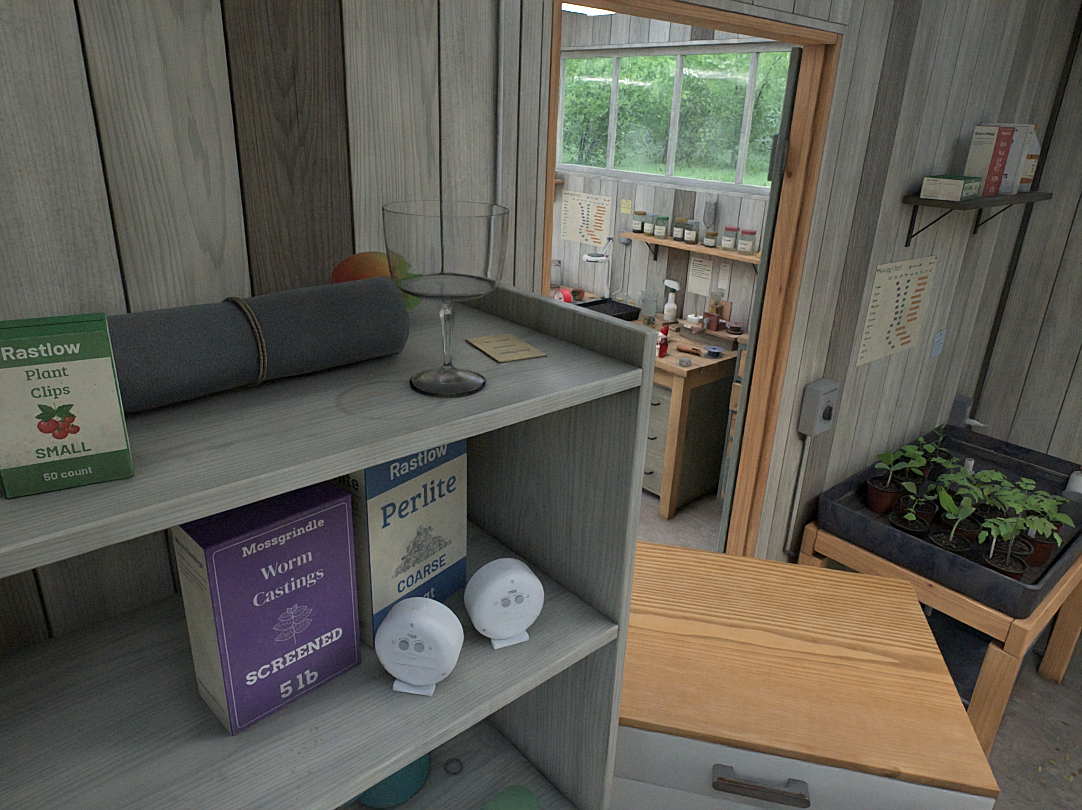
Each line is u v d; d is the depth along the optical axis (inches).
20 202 28.54
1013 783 85.87
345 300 28.01
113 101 29.56
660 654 58.97
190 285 33.62
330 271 37.98
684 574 69.52
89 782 26.50
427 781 43.56
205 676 29.24
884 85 69.76
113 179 30.37
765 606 65.42
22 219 28.75
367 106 36.65
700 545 131.05
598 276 175.93
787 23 57.35
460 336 34.35
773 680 56.75
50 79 28.02
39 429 18.82
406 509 32.95
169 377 23.51
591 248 175.71
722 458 137.42
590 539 36.18
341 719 29.68
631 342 31.26
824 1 59.41
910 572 77.41
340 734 28.98
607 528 35.03
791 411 77.21
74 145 29.14
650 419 140.73
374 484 30.90
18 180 28.30
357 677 31.90
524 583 33.47
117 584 35.51
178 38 30.40
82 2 27.97
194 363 23.95
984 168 81.12
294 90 34.09
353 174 37.23
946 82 78.21
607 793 40.36
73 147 29.14
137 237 31.60
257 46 32.48
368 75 36.21
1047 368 109.34
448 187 41.18
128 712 29.57
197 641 28.84
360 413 25.30
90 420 19.36
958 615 74.26
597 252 174.48
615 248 169.85
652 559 71.66
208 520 27.23
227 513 27.74
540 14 41.79
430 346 32.72
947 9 73.52
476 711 30.49
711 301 143.58
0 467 18.66
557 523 37.94
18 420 18.51
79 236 30.18
